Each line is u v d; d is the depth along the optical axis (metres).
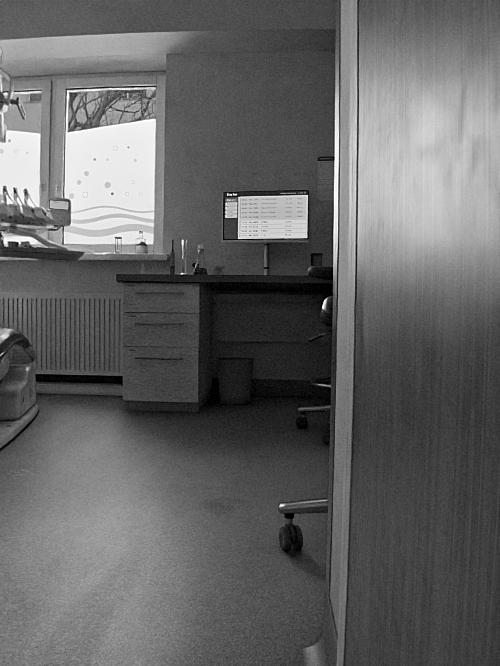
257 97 3.213
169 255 3.227
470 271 0.196
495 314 0.173
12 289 3.347
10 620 0.783
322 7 2.916
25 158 3.543
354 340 0.471
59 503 1.309
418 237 0.268
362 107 0.439
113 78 3.463
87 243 3.538
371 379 0.389
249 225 2.955
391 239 0.329
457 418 0.207
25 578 0.918
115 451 1.842
